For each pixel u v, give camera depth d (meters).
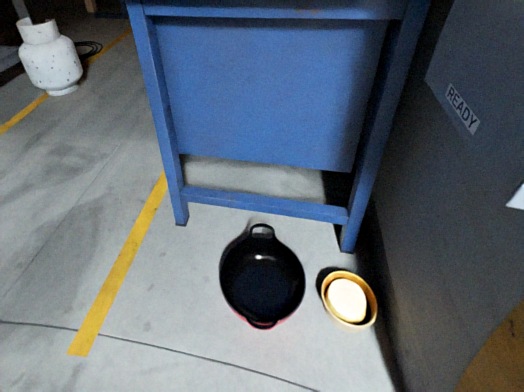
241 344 0.898
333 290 0.952
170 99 0.946
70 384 0.867
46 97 2.065
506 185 0.356
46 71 1.919
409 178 0.807
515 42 0.365
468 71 0.438
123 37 2.893
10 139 1.718
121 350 0.904
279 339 0.904
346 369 0.853
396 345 0.848
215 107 0.928
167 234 1.191
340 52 0.759
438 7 0.727
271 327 0.820
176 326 0.941
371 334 0.909
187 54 0.846
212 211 1.264
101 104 1.966
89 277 1.074
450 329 0.611
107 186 1.404
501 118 0.369
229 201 1.082
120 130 1.736
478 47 0.423
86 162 1.539
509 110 0.359
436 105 0.691
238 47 0.804
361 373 0.848
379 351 0.881
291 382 0.837
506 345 0.497
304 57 0.784
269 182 1.375
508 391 0.515
